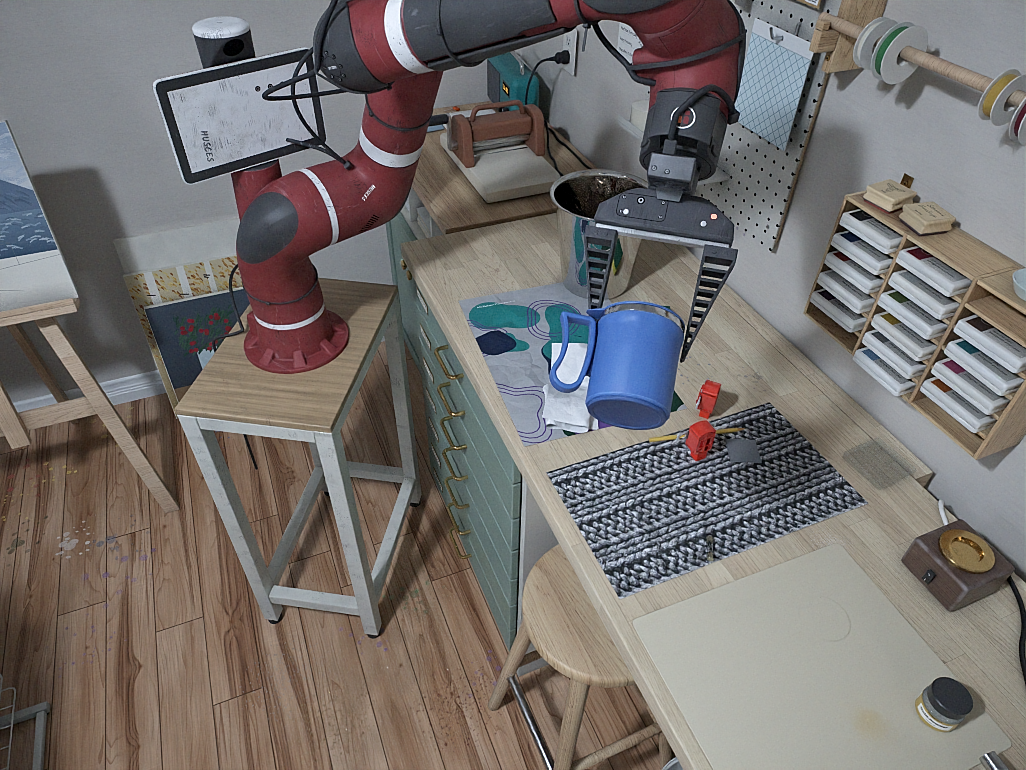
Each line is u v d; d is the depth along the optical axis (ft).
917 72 3.286
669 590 3.158
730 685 2.839
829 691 2.828
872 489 3.607
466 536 5.981
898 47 2.977
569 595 4.096
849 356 4.122
